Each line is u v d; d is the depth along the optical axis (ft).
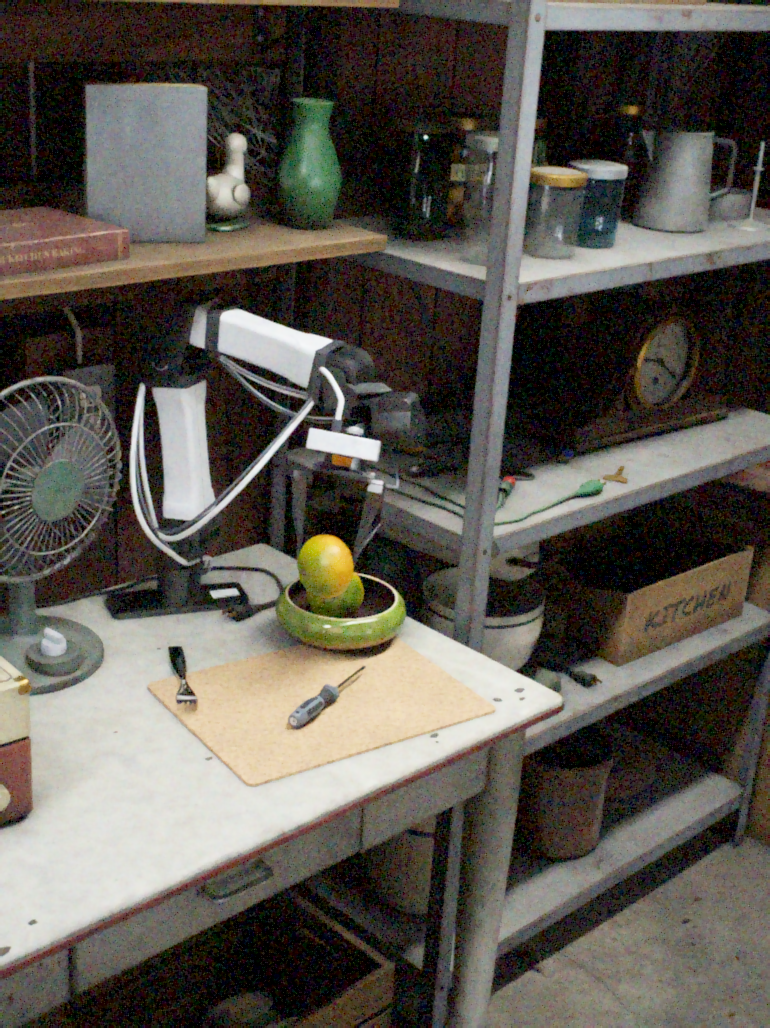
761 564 9.339
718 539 9.092
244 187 6.441
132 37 6.241
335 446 5.856
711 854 9.607
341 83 7.603
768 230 7.896
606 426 8.014
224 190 6.351
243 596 6.978
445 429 8.203
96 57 6.151
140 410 6.427
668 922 8.905
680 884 9.275
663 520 9.394
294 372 6.178
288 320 7.319
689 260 7.157
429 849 7.915
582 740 8.971
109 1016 7.257
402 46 7.820
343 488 6.050
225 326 6.249
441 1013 7.743
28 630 6.223
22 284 5.367
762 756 9.608
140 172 5.989
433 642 6.725
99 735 5.778
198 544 6.647
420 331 8.628
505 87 5.979
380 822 5.954
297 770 5.603
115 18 6.156
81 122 6.603
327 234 6.529
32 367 6.480
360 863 8.306
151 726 5.867
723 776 9.889
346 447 5.854
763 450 8.278
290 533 8.069
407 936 7.956
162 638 6.591
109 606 6.838
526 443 8.063
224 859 5.103
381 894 8.147
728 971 8.514
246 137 7.274
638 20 6.305
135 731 5.823
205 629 6.702
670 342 8.199
